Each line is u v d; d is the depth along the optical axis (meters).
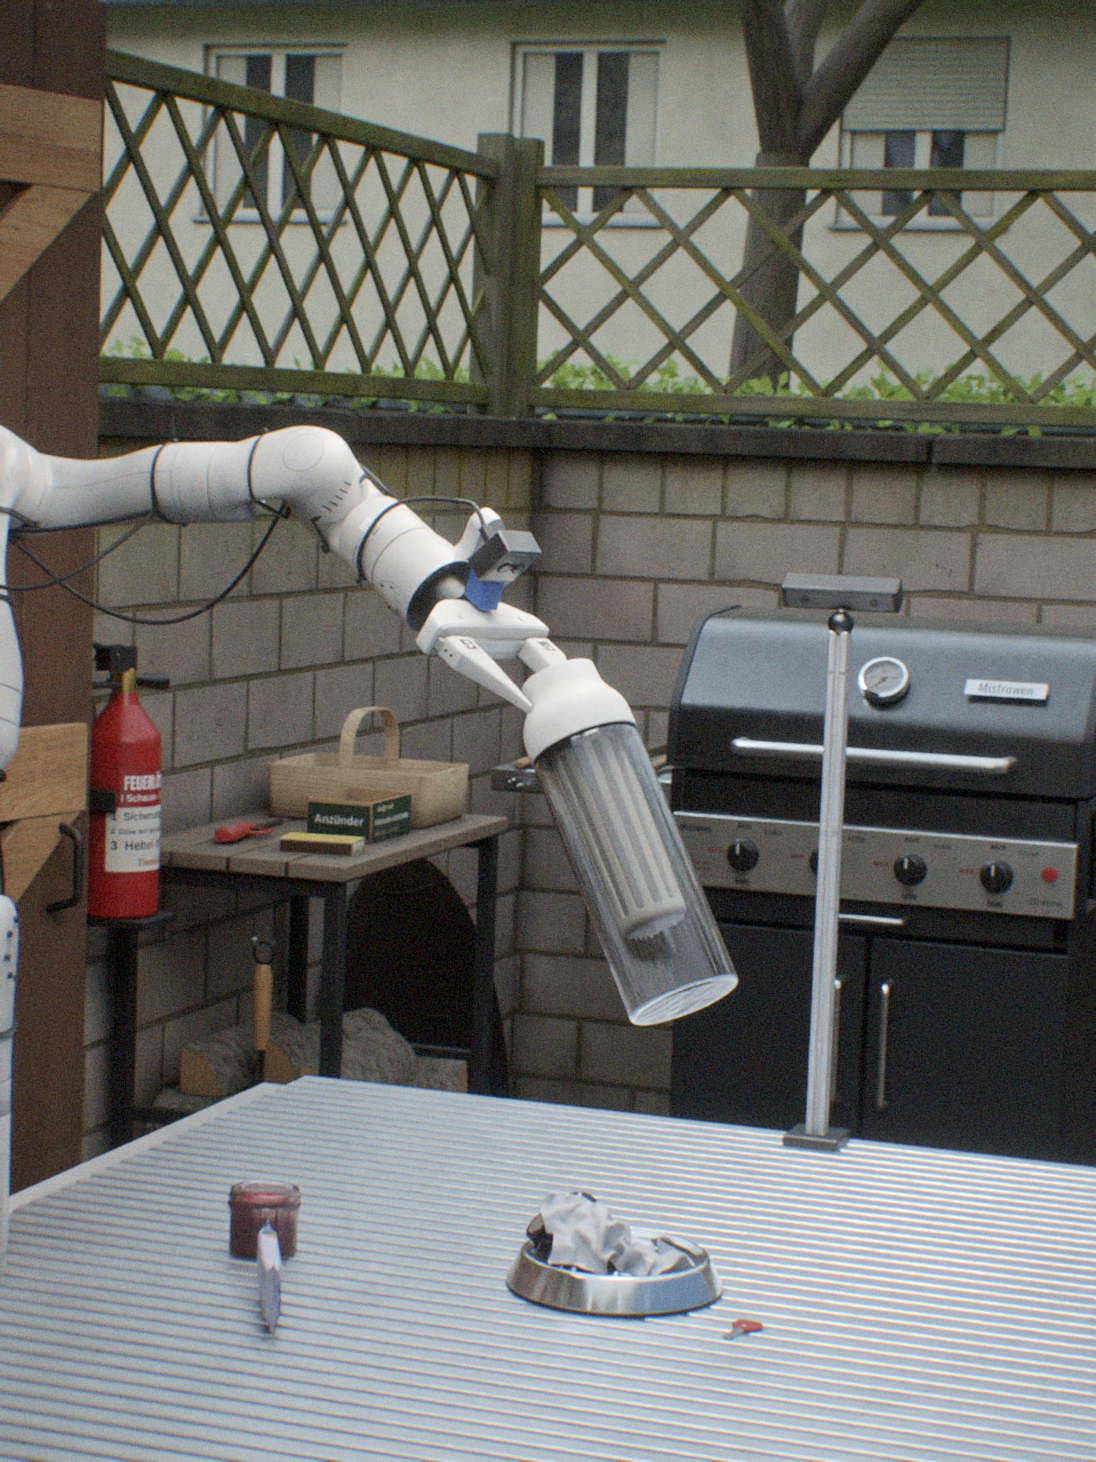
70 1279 2.576
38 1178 3.725
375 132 5.257
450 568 2.533
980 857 4.764
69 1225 2.748
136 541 4.302
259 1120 3.191
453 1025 5.273
